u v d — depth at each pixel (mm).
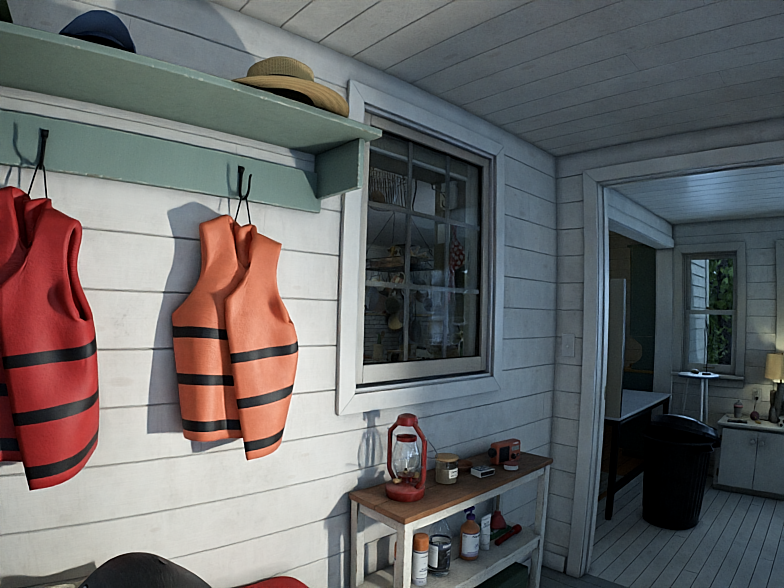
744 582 1989
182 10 1136
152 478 1100
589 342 2293
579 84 1637
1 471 861
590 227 2309
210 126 1187
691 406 3830
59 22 927
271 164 1318
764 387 3386
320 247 1459
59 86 893
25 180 906
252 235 1199
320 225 1459
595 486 2283
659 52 1350
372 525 1594
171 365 1145
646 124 1933
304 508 1408
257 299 1166
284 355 1202
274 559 1329
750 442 3095
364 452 1573
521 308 2229
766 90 1466
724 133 1840
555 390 2441
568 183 2423
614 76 1547
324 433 1464
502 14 1251
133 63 831
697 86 1531
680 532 2658
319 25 1335
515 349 2188
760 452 3054
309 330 1431
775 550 2254
